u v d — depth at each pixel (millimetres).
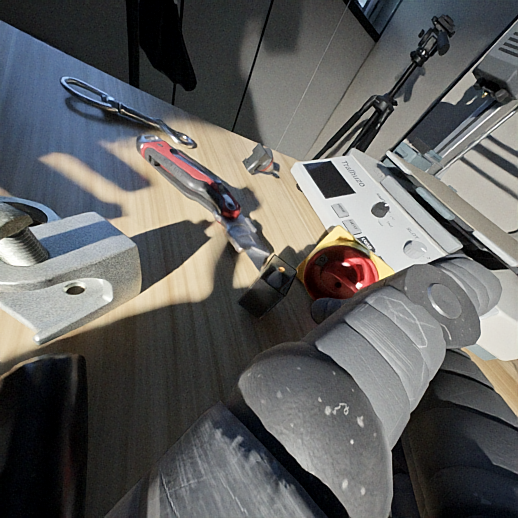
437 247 272
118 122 217
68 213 141
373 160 437
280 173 348
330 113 1542
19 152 151
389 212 297
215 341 136
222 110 1291
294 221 278
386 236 273
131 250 104
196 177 193
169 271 149
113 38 979
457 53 1032
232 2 1006
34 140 161
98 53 997
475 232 263
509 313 237
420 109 1126
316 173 325
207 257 172
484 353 271
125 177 180
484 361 301
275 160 370
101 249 96
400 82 911
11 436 72
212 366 127
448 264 54
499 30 943
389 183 323
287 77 1279
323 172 329
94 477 88
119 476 91
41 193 141
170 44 873
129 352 113
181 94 1176
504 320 234
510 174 595
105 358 107
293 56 1217
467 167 656
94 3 909
